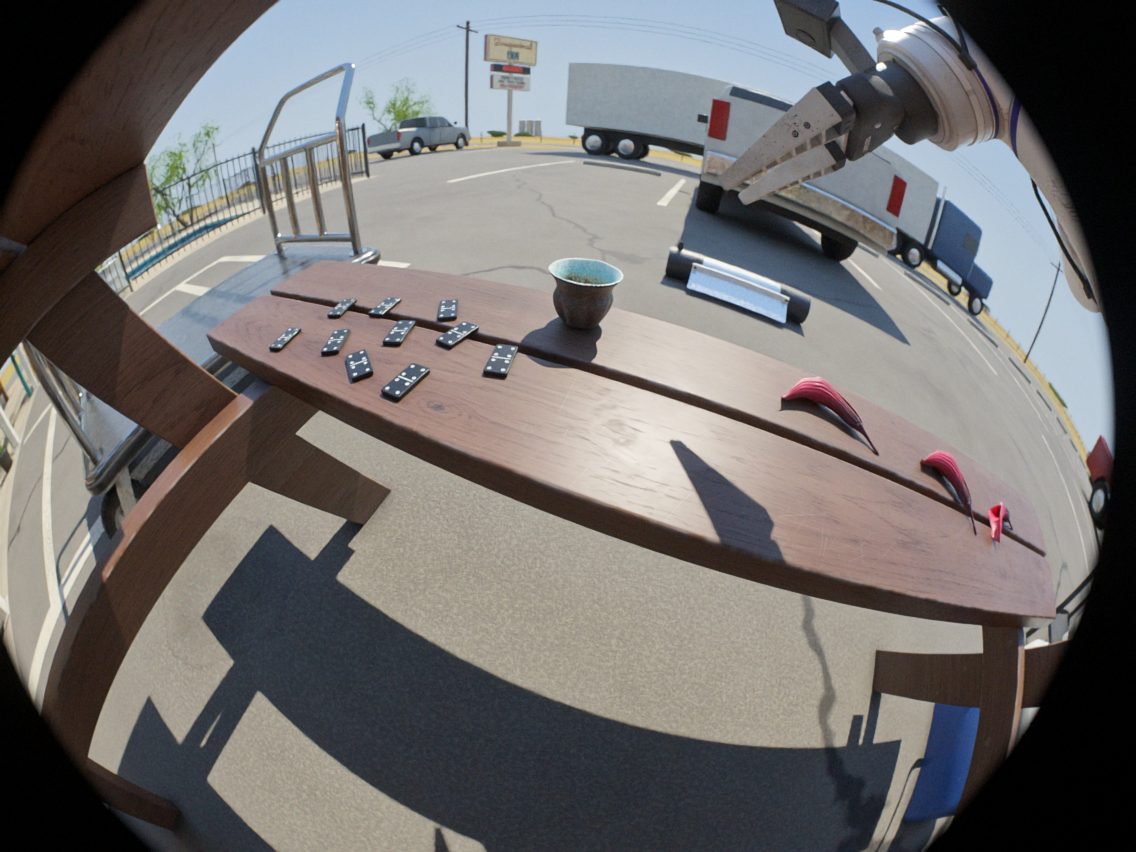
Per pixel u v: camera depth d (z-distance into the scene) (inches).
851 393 12.39
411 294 16.28
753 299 54.66
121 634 5.34
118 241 4.39
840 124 3.88
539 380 11.70
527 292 16.47
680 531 7.94
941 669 7.81
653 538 8.46
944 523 7.07
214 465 11.06
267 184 34.83
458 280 17.44
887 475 9.26
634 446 9.80
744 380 12.34
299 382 11.54
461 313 14.83
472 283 17.15
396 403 10.71
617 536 9.04
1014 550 4.69
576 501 8.72
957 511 7.74
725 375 12.47
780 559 7.20
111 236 4.02
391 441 10.89
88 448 11.78
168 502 8.81
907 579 6.02
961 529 6.67
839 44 2.92
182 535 9.55
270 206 37.32
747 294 55.14
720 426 10.49
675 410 10.93
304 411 15.68
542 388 11.42
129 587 6.43
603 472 9.14
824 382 11.05
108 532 14.13
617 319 14.93
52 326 2.97
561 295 13.09
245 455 12.67
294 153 29.60
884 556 6.75
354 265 19.85
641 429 10.28
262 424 13.31
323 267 20.11
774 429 10.80
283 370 11.90
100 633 4.15
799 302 52.11
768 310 53.55
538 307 15.37
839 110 3.50
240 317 15.60
